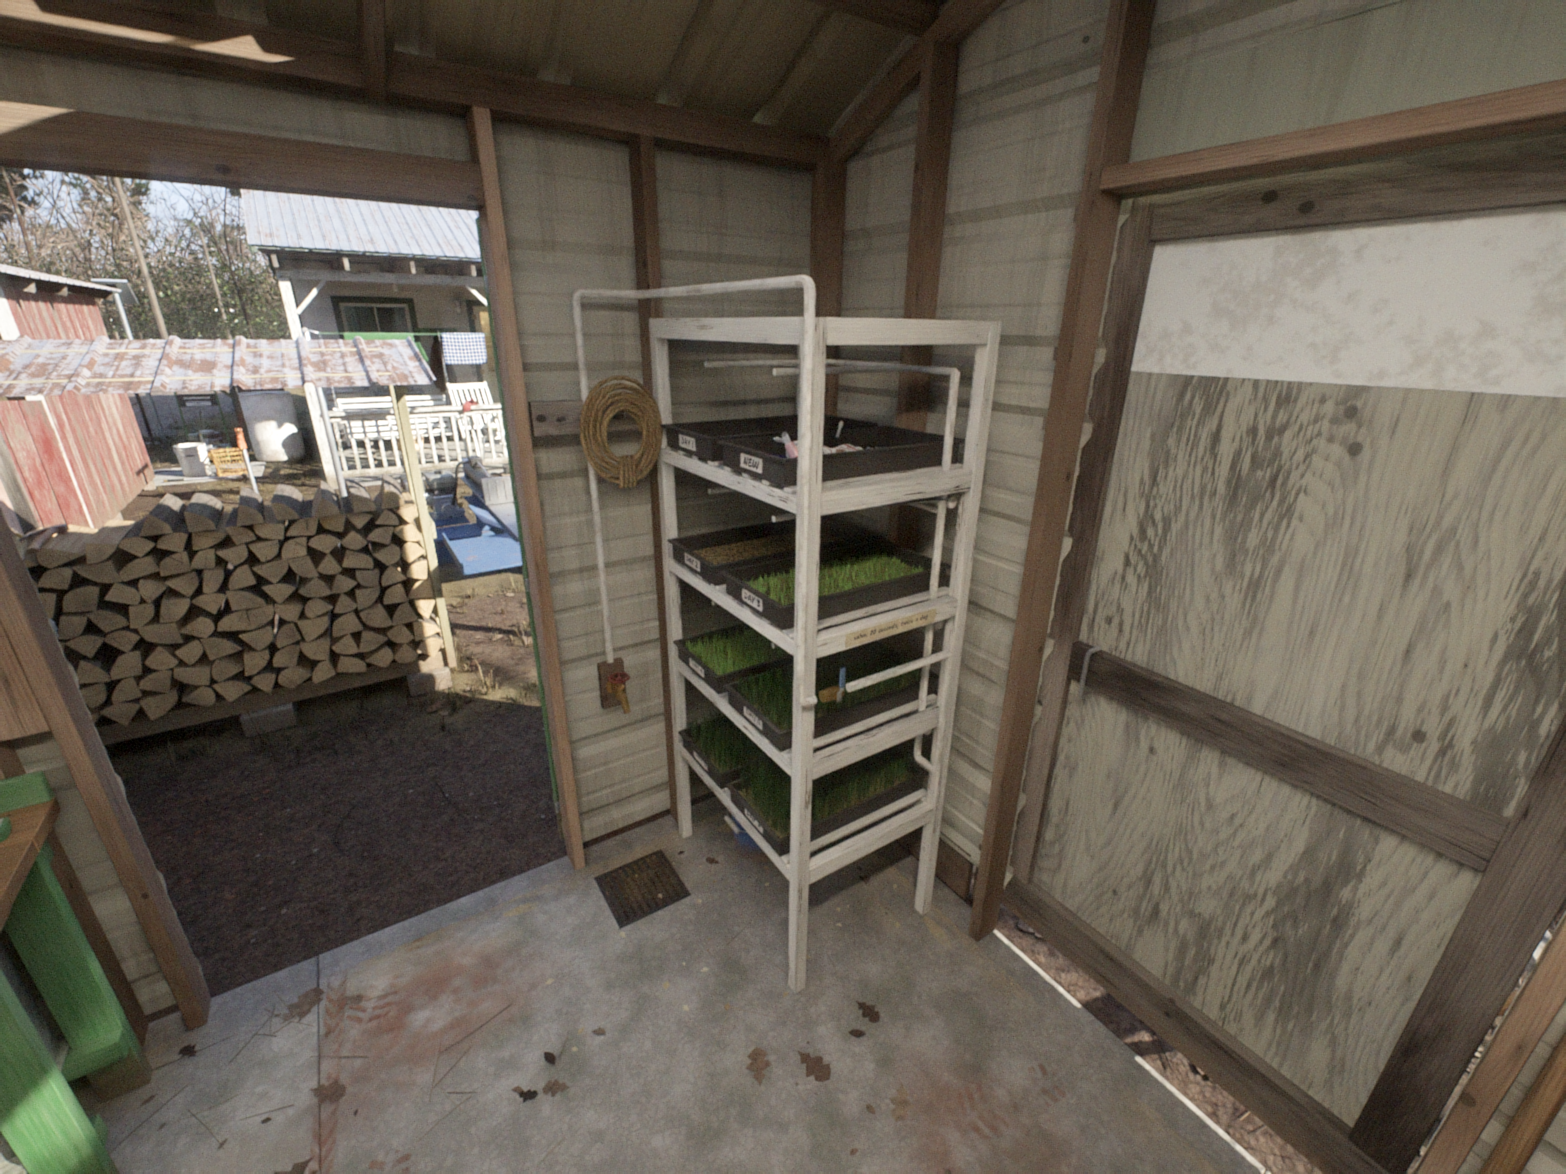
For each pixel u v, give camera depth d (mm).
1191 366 1383
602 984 1921
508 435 1874
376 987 1905
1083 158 1424
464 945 2037
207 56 1257
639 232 1823
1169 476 1463
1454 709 1142
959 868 2211
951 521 1956
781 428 2093
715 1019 1828
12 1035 1225
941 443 1642
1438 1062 1234
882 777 2069
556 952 2018
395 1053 1733
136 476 6846
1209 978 1612
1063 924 1924
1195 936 1621
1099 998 1908
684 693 2265
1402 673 1191
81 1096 1629
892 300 1967
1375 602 1204
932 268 1777
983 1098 1648
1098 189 1321
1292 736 1332
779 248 2116
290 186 1377
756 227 2052
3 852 1308
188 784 2739
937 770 1894
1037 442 1652
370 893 2227
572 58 1596
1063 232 1496
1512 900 1105
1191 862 1593
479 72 1489
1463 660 1120
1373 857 1282
